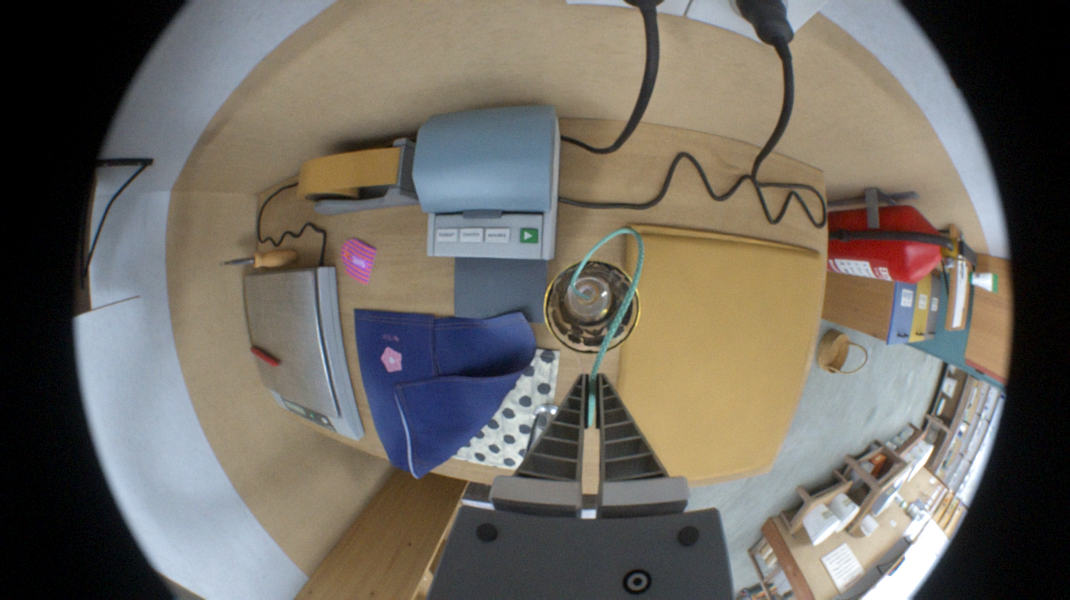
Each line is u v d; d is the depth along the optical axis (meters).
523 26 0.140
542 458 0.097
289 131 0.212
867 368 1.038
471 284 0.340
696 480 0.389
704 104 0.223
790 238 0.300
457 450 0.394
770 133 0.233
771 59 0.109
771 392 0.337
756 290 0.315
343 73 0.151
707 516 0.054
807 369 0.330
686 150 0.301
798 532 1.052
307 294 0.340
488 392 0.349
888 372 0.994
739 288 0.318
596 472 0.403
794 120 0.180
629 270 0.332
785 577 0.814
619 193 0.324
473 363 0.380
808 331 0.312
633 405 0.365
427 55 0.163
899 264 0.181
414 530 0.714
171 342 0.174
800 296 0.305
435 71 0.191
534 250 0.266
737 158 0.291
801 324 0.312
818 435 1.178
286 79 0.118
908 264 0.159
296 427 0.536
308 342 0.357
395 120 0.279
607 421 0.120
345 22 0.088
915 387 0.911
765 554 1.217
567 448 0.104
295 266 0.403
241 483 0.284
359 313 0.394
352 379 0.427
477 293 0.341
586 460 0.400
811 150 0.224
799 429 1.190
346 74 0.154
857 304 0.670
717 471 0.373
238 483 0.274
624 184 0.321
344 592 0.356
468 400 0.371
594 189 0.327
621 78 0.209
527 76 0.216
